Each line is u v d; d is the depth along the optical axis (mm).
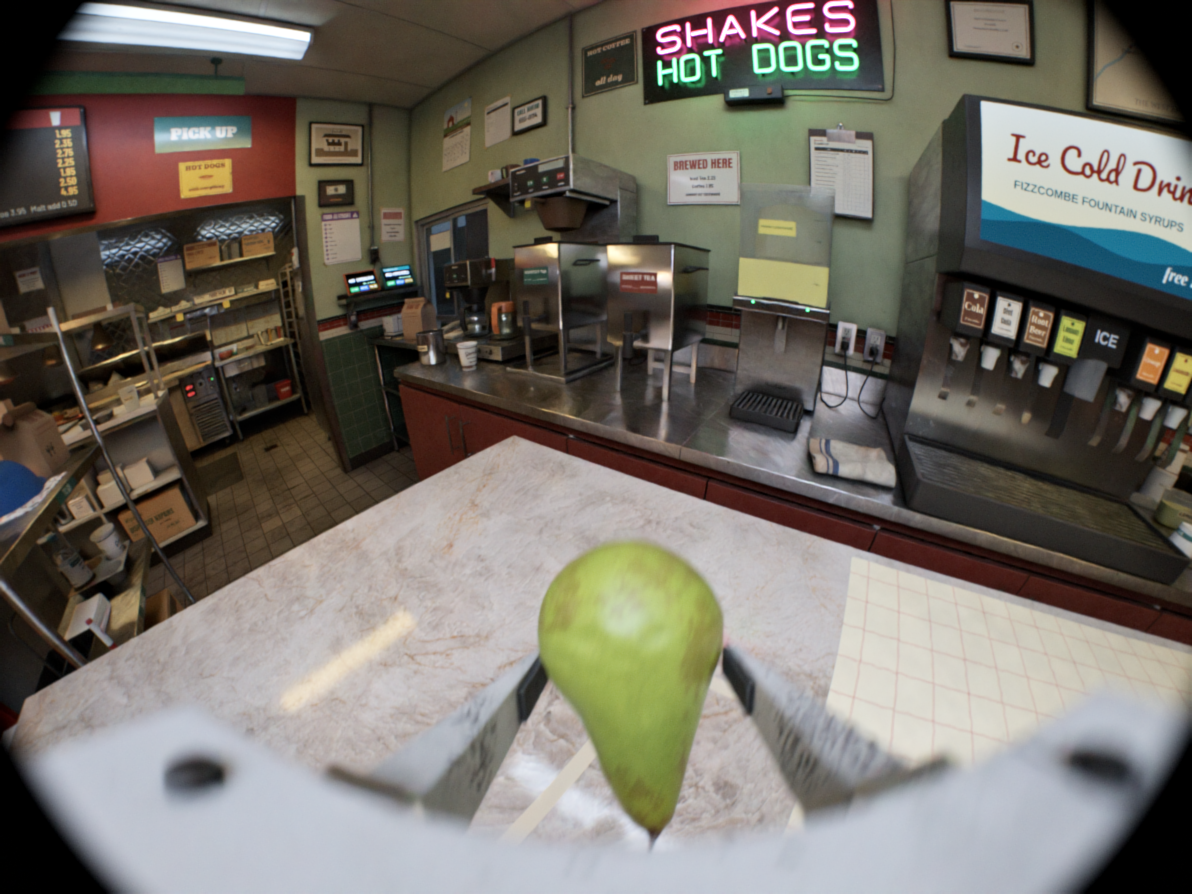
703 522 697
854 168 846
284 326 3531
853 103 758
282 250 3198
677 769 76
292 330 3407
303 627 423
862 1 537
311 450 2742
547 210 1172
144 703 214
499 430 1253
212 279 2581
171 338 2343
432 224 2270
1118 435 353
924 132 666
